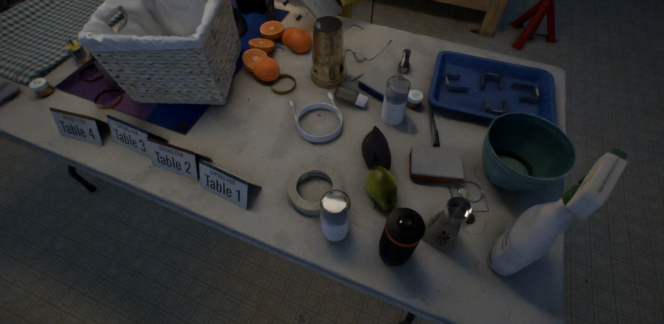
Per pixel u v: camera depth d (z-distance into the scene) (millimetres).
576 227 1401
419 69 903
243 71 911
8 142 1725
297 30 930
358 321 1210
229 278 1307
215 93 798
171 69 734
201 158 745
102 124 809
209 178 674
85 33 676
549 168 660
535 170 686
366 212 662
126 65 725
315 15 975
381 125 791
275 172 720
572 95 1847
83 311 1248
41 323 1229
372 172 636
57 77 911
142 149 743
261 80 866
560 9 2330
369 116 808
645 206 1452
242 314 1231
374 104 830
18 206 1509
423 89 858
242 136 779
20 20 1032
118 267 1340
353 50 954
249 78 894
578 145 1647
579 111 1777
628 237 1373
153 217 1465
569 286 1265
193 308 1246
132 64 724
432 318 566
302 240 631
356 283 595
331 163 731
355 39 984
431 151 709
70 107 845
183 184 707
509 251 524
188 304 1254
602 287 1262
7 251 1390
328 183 702
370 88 830
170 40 661
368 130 783
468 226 640
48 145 775
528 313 550
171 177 718
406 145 756
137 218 1463
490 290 572
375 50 953
